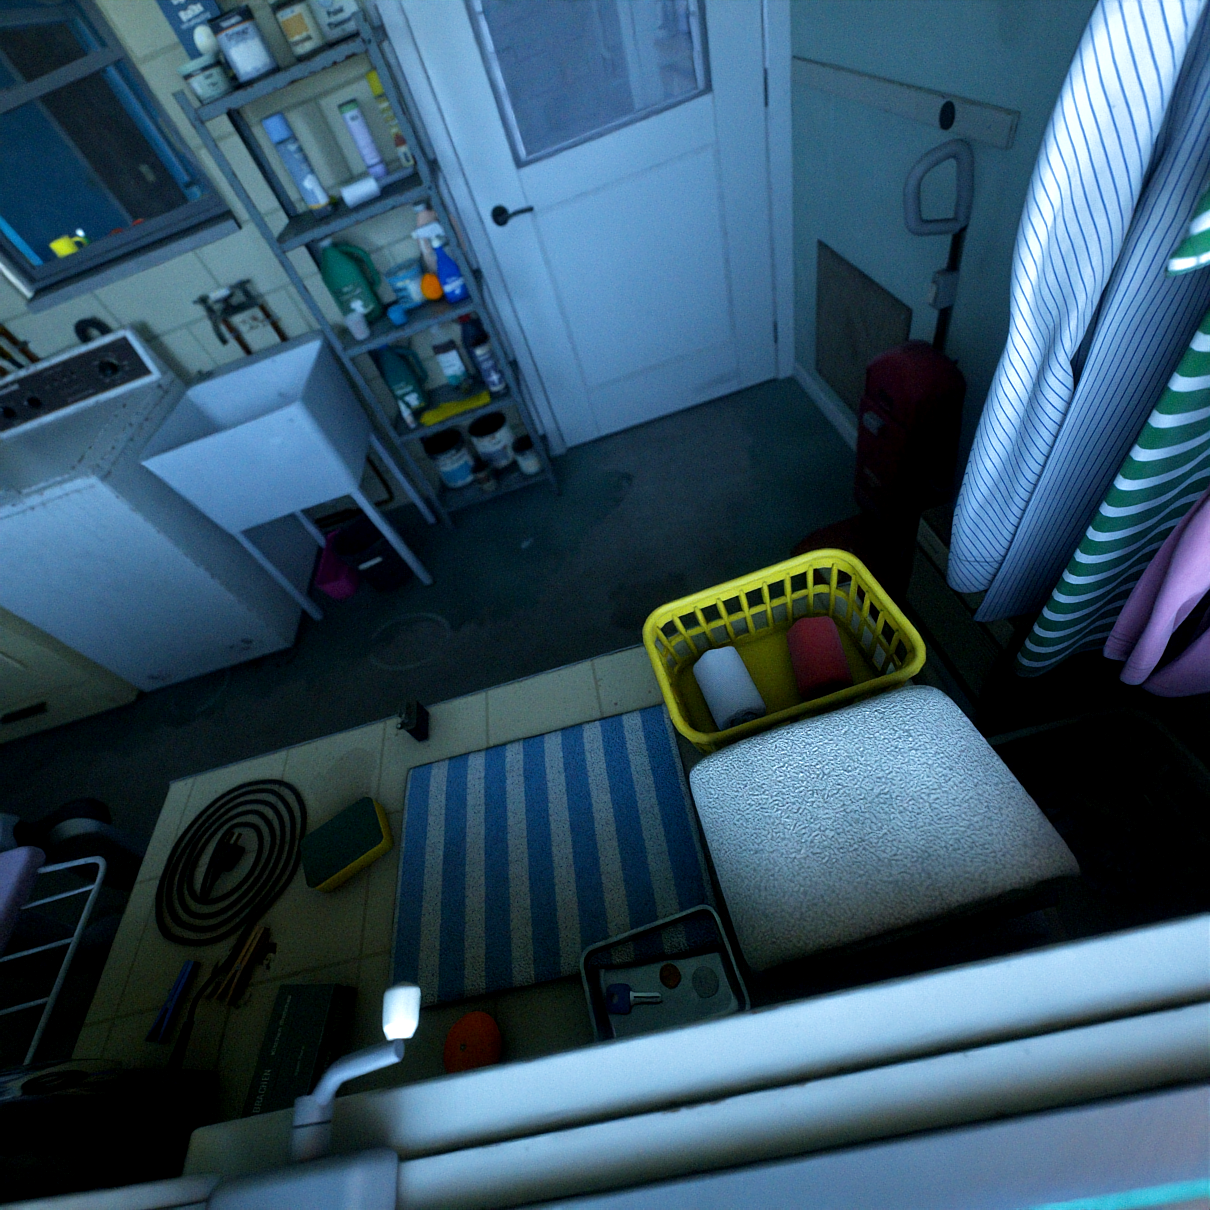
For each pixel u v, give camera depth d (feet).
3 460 6.347
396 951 1.941
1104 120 1.171
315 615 7.763
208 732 7.112
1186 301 1.440
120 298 6.490
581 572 7.042
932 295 3.853
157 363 6.647
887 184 4.850
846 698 1.741
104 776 7.139
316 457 5.981
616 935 1.779
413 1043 1.786
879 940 1.298
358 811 2.240
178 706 7.575
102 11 4.931
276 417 5.578
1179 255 1.039
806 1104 0.938
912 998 0.998
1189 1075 0.845
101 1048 2.049
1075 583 1.708
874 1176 0.842
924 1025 0.973
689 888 1.806
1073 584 1.713
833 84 5.117
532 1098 1.058
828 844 1.359
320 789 2.490
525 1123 1.039
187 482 5.963
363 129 5.473
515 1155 1.000
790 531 6.516
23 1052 5.192
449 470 7.926
